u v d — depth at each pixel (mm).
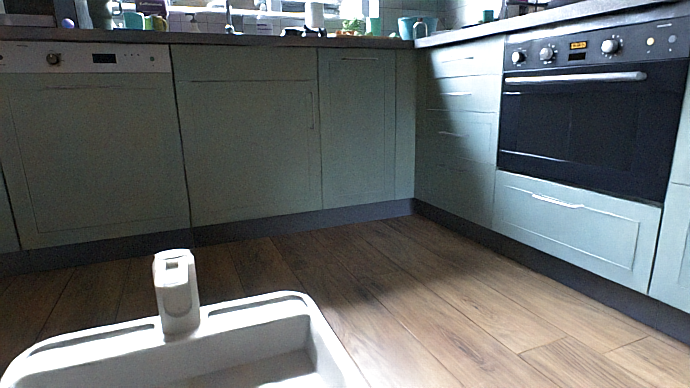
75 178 1530
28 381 579
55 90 1445
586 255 1253
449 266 1588
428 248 1773
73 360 622
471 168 1702
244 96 1703
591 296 1323
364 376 987
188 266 656
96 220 1590
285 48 1726
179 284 574
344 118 1903
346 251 1758
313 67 1792
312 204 1937
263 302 776
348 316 1250
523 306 1287
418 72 1983
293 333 723
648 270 1087
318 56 1790
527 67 1376
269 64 1715
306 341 732
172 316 665
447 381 963
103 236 1613
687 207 985
